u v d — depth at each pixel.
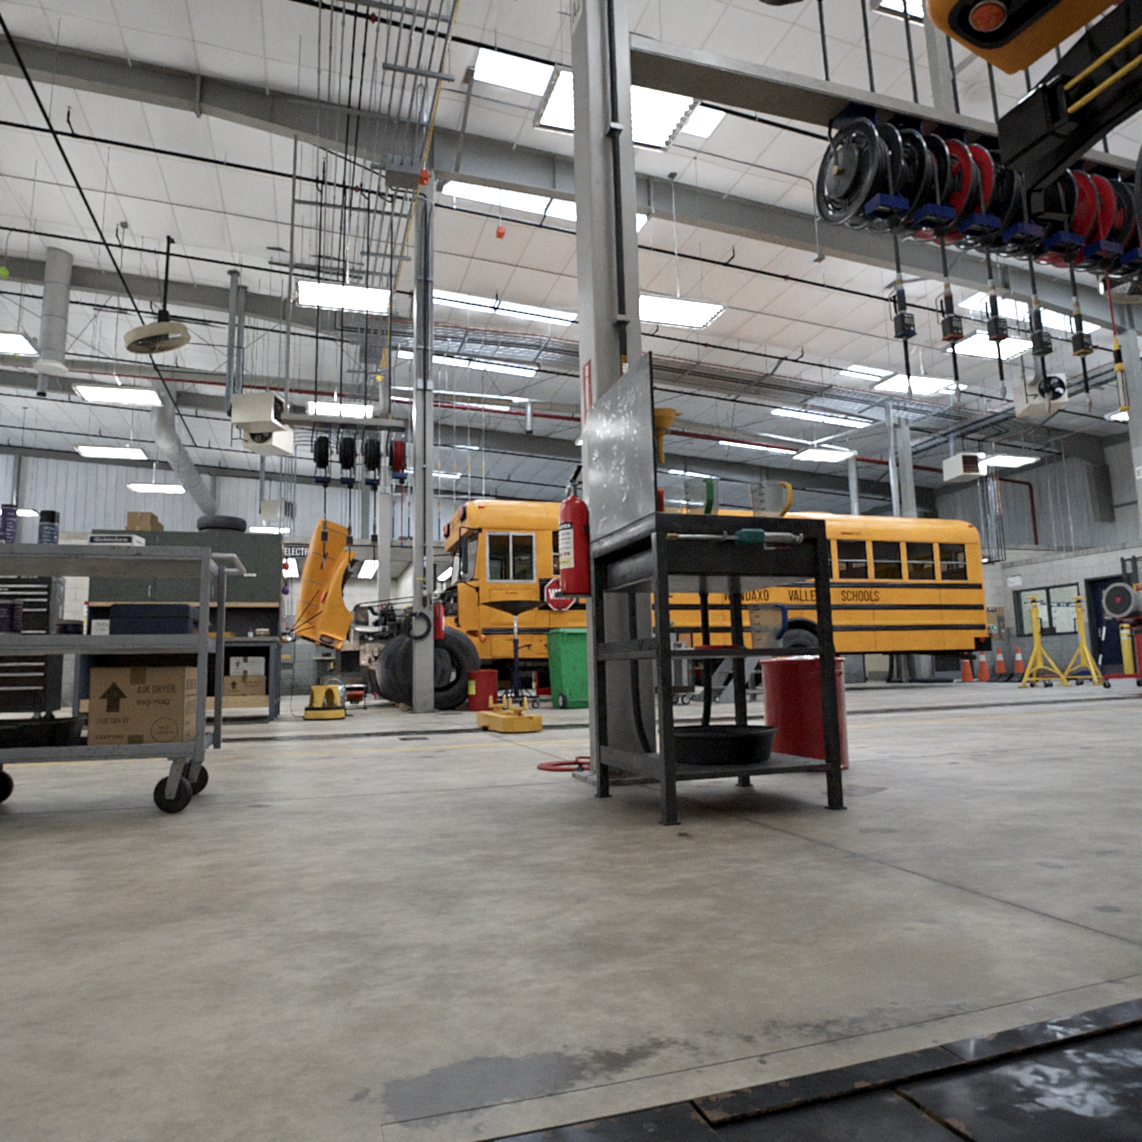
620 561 2.804
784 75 3.895
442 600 13.358
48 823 2.474
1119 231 4.443
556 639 9.654
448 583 20.781
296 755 4.554
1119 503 20.875
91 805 2.828
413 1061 0.912
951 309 3.895
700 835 2.137
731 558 2.491
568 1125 0.778
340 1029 0.999
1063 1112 0.774
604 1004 1.062
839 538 13.250
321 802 2.836
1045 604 20.236
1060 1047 0.908
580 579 3.280
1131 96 1.968
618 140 3.492
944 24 2.357
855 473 20.253
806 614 12.893
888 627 13.317
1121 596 10.726
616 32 3.638
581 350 3.563
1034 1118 0.766
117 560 2.689
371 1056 0.926
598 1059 0.909
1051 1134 0.738
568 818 2.434
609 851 1.975
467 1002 1.078
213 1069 0.895
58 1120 0.785
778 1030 0.969
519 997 1.092
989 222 4.004
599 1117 0.789
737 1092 0.828
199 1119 0.790
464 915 1.474
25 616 7.793
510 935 1.356
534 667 12.780
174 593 8.499
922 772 3.221
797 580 2.665
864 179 3.927
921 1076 0.852
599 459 2.891
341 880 1.744
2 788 2.864
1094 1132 0.736
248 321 15.213
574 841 2.102
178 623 2.783
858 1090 0.827
